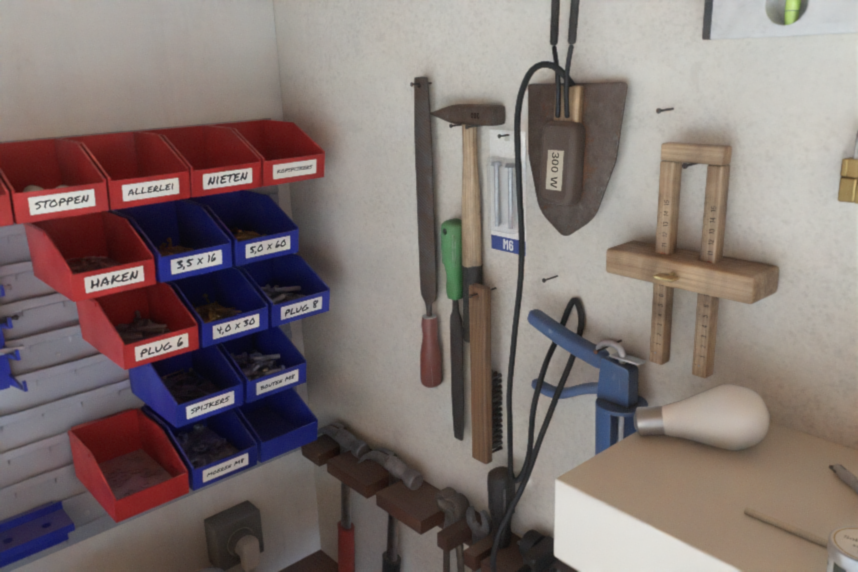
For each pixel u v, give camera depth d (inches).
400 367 45.00
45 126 39.86
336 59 43.14
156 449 44.19
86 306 40.63
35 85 39.19
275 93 48.10
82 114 40.91
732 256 27.68
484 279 37.85
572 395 33.14
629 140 29.86
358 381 48.89
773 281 26.20
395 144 40.82
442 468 44.02
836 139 24.23
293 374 44.68
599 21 29.73
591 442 34.83
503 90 34.21
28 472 42.57
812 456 25.54
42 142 39.24
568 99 29.96
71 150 37.85
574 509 24.35
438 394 42.77
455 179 37.86
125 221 39.24
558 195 30.70
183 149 44.14
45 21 38.93
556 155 30.49
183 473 41.55
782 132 25.42
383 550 51.12
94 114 41.30
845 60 23.56
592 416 34.44
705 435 25.59
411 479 43.90
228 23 45.21
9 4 37.78
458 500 41.30
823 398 26.34
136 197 36.66
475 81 35.39
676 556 21.69
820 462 25.17
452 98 36.78
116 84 41.74
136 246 38.84
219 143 43.41
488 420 38.14
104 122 41.72
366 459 48.18
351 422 50.67
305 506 56.41
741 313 27.90
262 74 47.27
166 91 43.59
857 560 18.43
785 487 23.84
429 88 37.85
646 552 22.49
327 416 52.96
